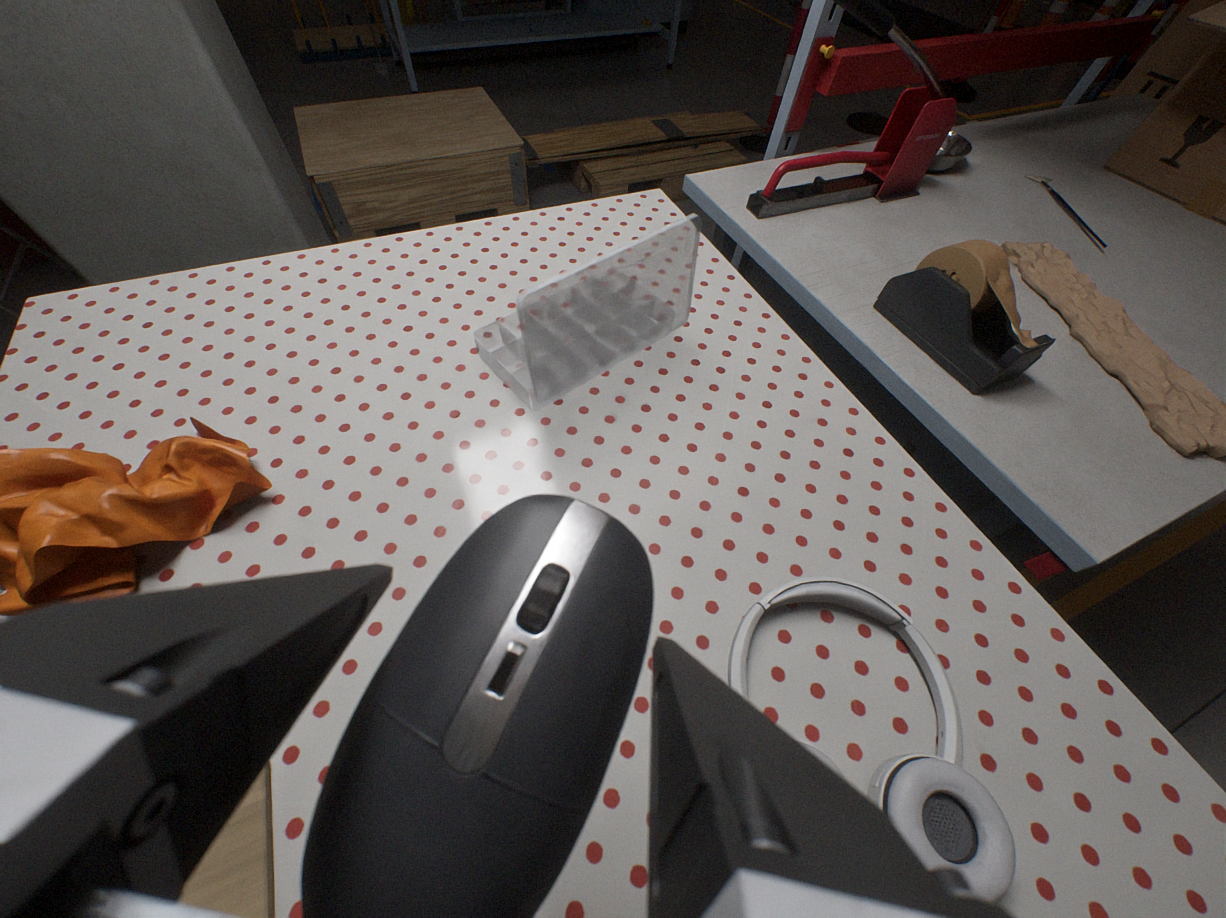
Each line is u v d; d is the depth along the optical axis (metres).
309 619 0.083
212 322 0.523
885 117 2.892
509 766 0.092
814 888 0.053
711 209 0.868
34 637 0.061
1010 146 1.045
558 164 2.402
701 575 0.382
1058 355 0.657
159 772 0.056
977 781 0.283
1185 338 0.690
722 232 0.964
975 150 1.026
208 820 0.068
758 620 0.347
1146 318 0.713
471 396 0.479
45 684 0.054
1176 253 0.822
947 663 0.352
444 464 0.432
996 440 0.565
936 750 0.319
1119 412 0.600
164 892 0.063
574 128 2.331
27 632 0.061
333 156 1.650
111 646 0.063
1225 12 0.725
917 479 0.445
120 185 0.891
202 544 0.379
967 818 0.282
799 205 0.835
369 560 0.377
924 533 0.413
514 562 0.112
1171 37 1.327
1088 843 0.294
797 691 0.336
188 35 0.781
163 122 0.848
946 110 0.781
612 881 0.275
